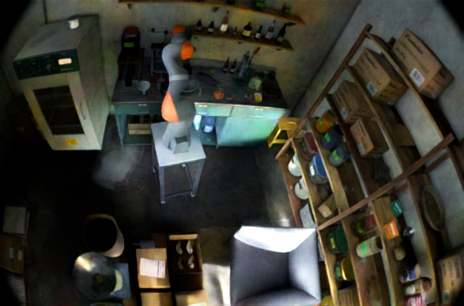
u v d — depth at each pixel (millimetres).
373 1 1672
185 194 2587
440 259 963
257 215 2682
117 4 1597
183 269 2056
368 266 1707
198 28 1945
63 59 1317
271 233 1854
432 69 1008
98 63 1981
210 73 2457
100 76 2136
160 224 2335
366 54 1585
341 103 1980
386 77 1424
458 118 1075
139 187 2475
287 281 1891
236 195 2746
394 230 1418
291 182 2920
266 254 1970
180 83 1499
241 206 2690
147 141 2684
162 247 2116
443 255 1007
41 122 1781
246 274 1838
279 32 2104
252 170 2982
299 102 3280
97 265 1385
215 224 2500
